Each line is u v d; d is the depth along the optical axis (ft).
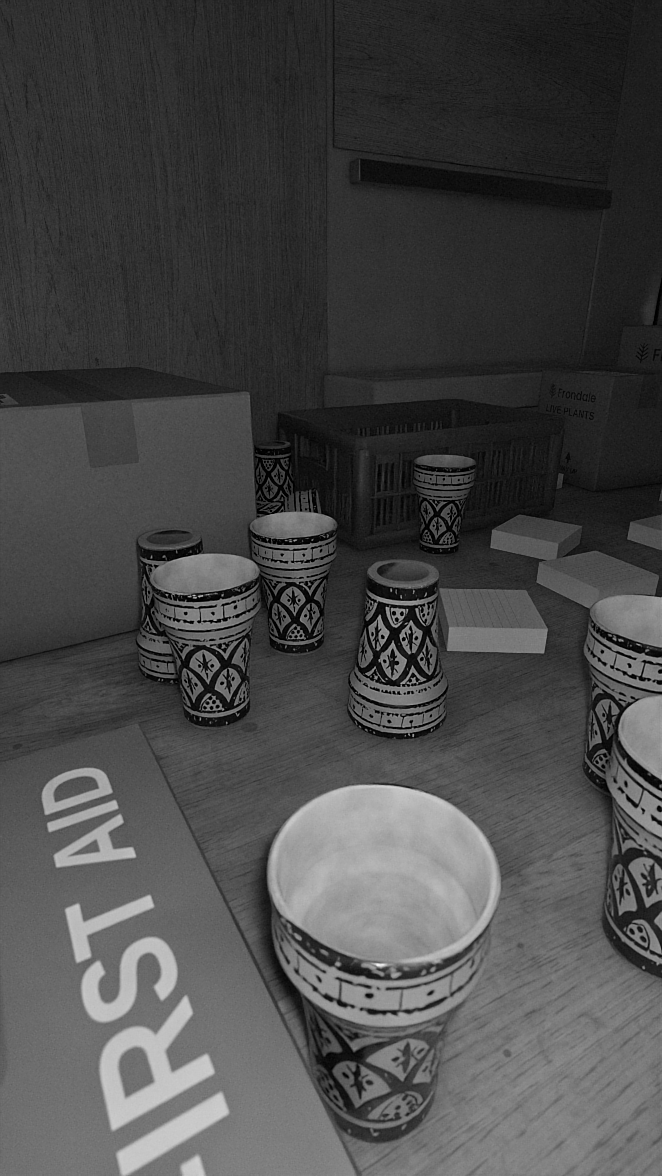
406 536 3.207
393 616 1.644
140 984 0.772
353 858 0.960
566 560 2.745
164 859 0.949
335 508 3.247
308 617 2.122
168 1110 0.650
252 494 2.404
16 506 1.988
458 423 4.203
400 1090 0.841
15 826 1.010
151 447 2.144
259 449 3.301
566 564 2.702
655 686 1.339
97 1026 0.727
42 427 1.949
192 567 1.817
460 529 3.069
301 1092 0.665
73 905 0.875
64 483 2.039
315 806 0.897
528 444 3.394
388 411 3.987
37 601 2.123
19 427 1.916
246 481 2.372
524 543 3.054
